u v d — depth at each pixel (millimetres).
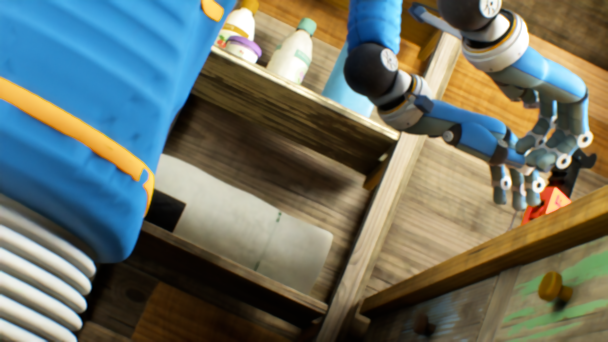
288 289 1607
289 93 1732
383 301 1707
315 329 1685
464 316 1274
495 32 1113
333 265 1964
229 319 1883
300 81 1907
